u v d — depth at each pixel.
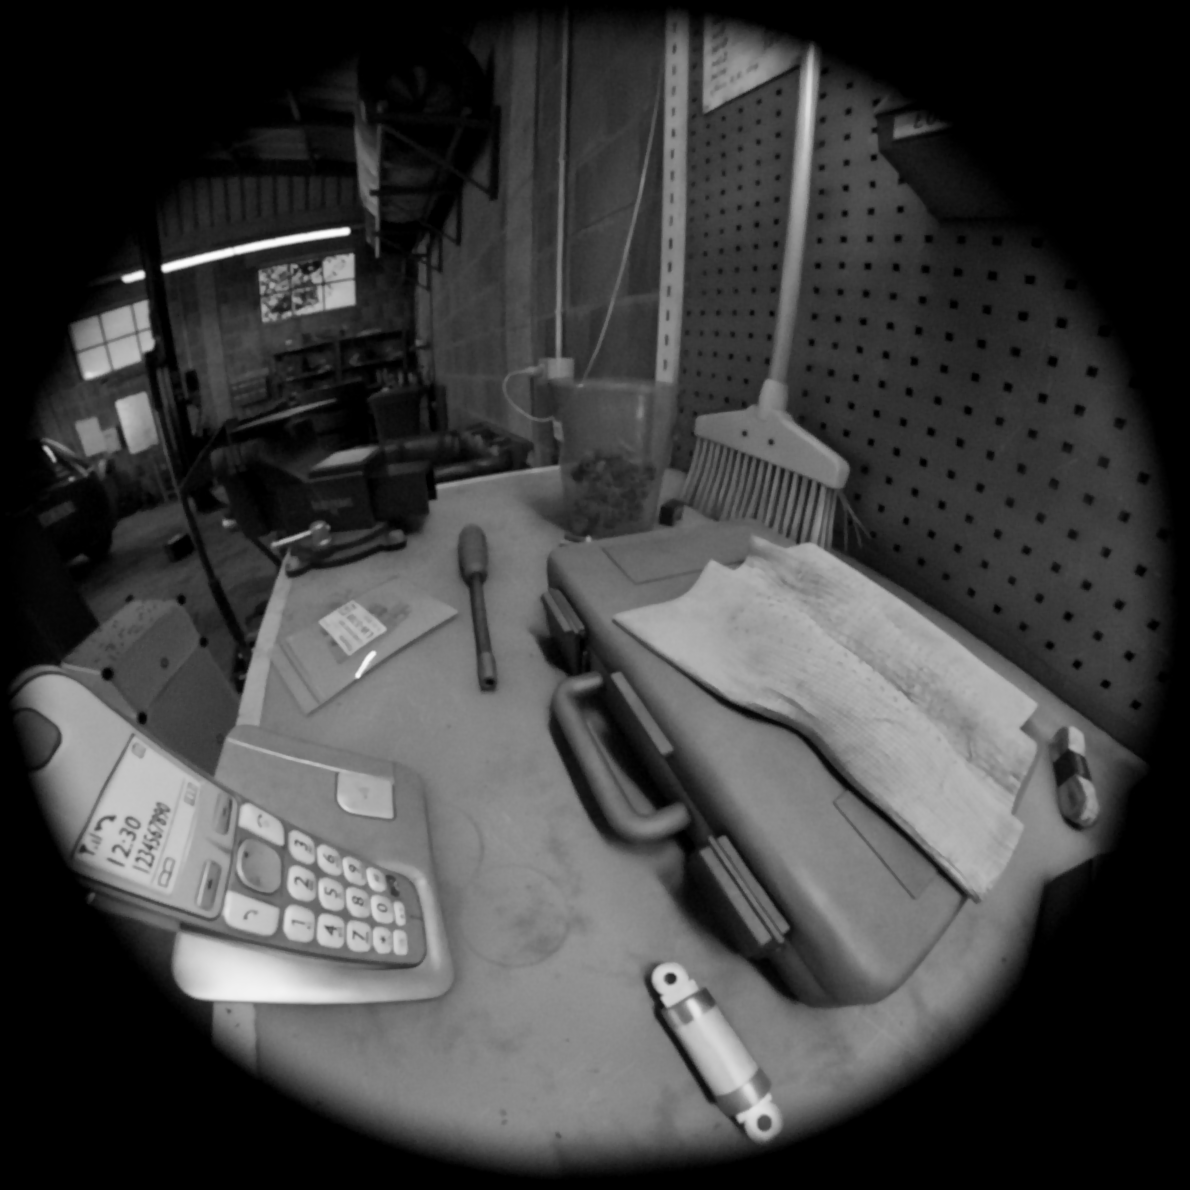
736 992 0.110
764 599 0.219
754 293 0.462
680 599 0.256
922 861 0.103
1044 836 0.129
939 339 0.269
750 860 0.129
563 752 0.233
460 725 0.246
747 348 0.517
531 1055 0.089
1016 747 0.116
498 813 0.195
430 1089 0.071
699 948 0.132
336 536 0.427
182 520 3.132
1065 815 0.132
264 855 0.079
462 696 0.268
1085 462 0.174
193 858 0.056
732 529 0.370
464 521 0.523
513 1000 0.110
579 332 1.014
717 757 0.164
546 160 0.845
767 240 0.399
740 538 0.354
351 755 0.181
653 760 0.202
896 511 0.391
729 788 0.150
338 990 0.080
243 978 0.063
